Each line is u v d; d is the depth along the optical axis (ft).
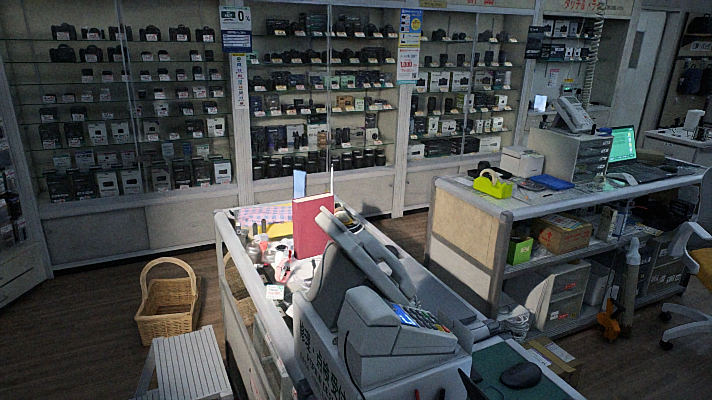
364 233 2.991
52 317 8.951
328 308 3.184
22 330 8.553
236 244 5.594
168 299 9.294
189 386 5.219
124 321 8.905
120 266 10.867
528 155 8.345
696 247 8.648
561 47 15.969
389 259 3.058
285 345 3.882
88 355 7.979
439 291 4.601
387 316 2.530
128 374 7.585
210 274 10.654
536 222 8.142
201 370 5.464
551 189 8.009
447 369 2.827
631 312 8.724
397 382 2.685
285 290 6.562
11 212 9.052
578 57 16.446
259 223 6.115
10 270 8.939
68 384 7.336
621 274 9.286
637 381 7.795
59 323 8.783
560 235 7.726
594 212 9.600
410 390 2.734
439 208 8.375
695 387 7.701
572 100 8.695
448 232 8.222
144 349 8.170
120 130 10.318
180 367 5.500
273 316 4.248
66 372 7.582
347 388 2.710
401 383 2.683
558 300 8.407
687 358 8.389
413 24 12.170
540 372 3.526
